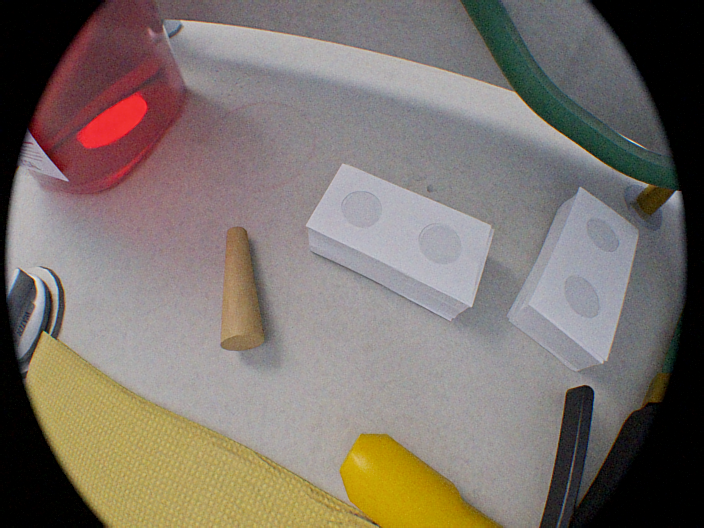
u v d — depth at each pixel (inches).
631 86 7.01
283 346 6.77
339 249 7.00
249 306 6.38
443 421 6.15
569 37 6.96
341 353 6.72
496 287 7.44
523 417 6.16
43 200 8.49
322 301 7.23
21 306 6.45
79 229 8.01
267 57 11.46
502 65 7.18
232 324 6.05
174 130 9.68
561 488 4.88
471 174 8.99
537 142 9.71
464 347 6.81
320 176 8.86
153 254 7.70
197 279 7.42
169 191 8.58
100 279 7.36
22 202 8.48
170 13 10.55
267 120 9.85
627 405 6.16
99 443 5.59
